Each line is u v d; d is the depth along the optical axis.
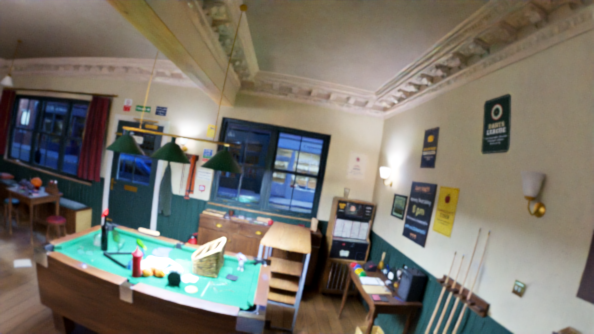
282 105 3.933
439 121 2.349
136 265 1.620
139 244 2.180
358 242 3.541
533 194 1.027
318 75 3.426
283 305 3.073
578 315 0.636
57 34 2.513
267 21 2.189
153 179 3.882
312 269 3.624
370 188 3.984
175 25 1.545
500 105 1.497
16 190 2.625
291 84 3.683
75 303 1.413
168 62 3.572
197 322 1.443
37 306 1.622
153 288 1.501
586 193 0.770
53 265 1.405
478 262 1.492
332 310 3.124
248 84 3.865
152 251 2.171
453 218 1.900
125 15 1.262
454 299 1.634
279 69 3.441
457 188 1.920
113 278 1.454
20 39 2.509
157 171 3.881
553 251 0.911
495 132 1.538
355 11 1.800
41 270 1.401
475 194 1.682
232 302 1.651
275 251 3.614
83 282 1.415
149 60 3.559
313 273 3.625
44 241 2.874
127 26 2.422
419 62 2.317
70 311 1.411
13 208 3.350
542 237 1.009
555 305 0.794
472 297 1.412
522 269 1.095
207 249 2.214
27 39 2.550
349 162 3.969
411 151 2.896
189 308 1.431
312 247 3.621
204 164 1.873
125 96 3.851
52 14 1.963
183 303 1.432
